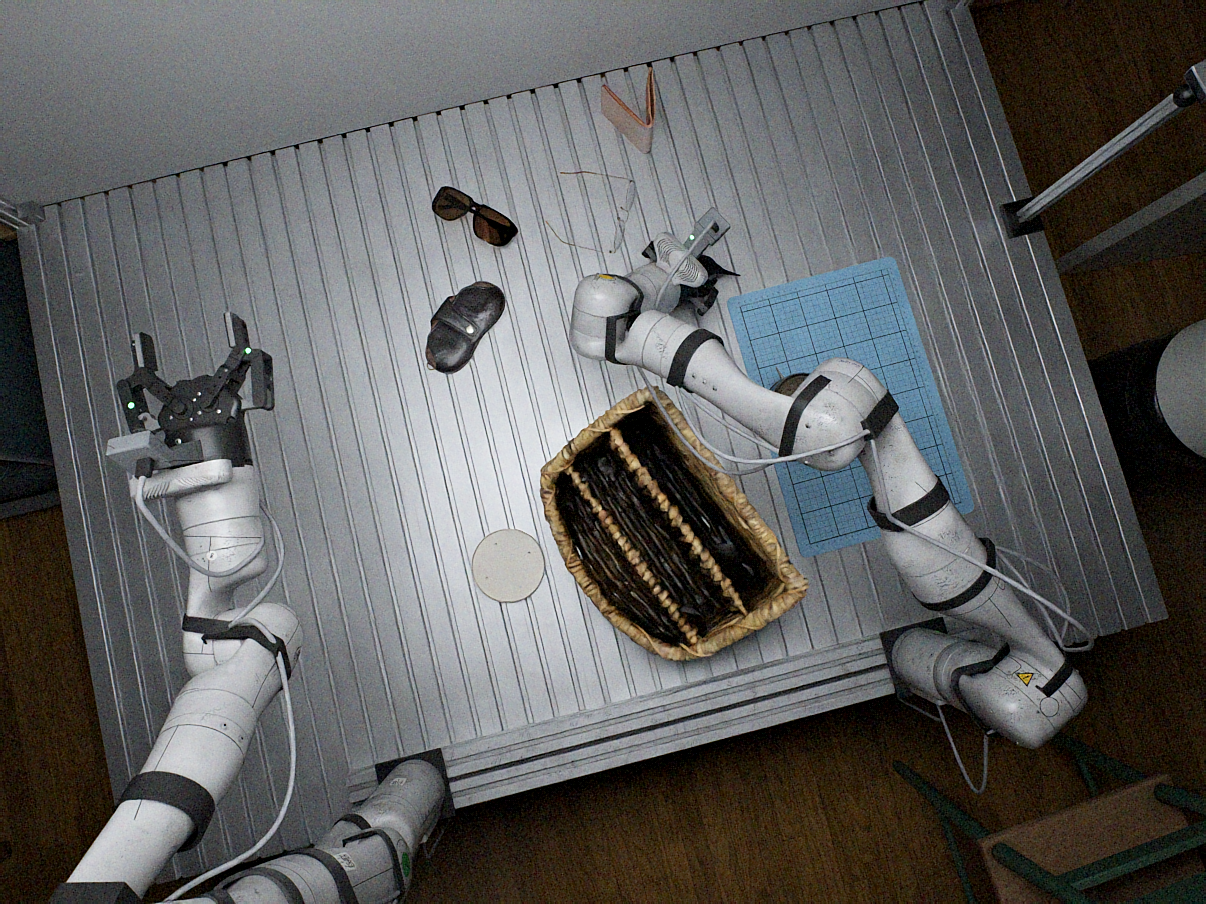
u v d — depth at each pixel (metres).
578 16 1.138
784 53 1.302
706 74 1.296
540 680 1.182
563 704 1.178
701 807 1.837
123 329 1.241
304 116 1.209
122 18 0.927
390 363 1.237
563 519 1.121
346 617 1.203
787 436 0.765
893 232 1.267
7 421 1.408
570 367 1.238
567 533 1.090
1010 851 1.350
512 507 1.212
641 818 1.833
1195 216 1.642
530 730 1.135
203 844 1.163
